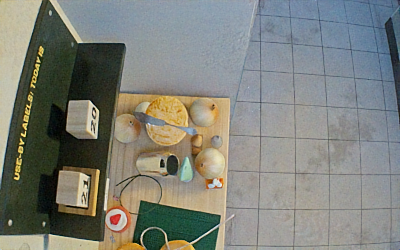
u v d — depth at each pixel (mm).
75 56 693
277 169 1864
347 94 1988
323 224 1772
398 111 1950
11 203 459
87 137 631
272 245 1746
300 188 1832
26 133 507
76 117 591
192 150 985
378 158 1873
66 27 632
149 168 908
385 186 1824
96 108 641
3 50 442
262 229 1771
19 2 468
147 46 772
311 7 2167
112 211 888
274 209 1801
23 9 484
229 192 1830
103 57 693
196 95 1062
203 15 642
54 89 604
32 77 516
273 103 1973
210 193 967
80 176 563
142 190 970
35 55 520
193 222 941
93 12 639
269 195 1823
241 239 1757
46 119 578
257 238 1758
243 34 701
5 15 435
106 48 699
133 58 834
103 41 754
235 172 1861
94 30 707
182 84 982
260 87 2001
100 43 703
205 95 1058
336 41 2093
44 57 553
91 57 693
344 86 2003
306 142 1906
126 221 888
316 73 2027
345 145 1898
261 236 1761
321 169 1860
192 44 755
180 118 911
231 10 620
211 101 978
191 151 1002
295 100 1978
